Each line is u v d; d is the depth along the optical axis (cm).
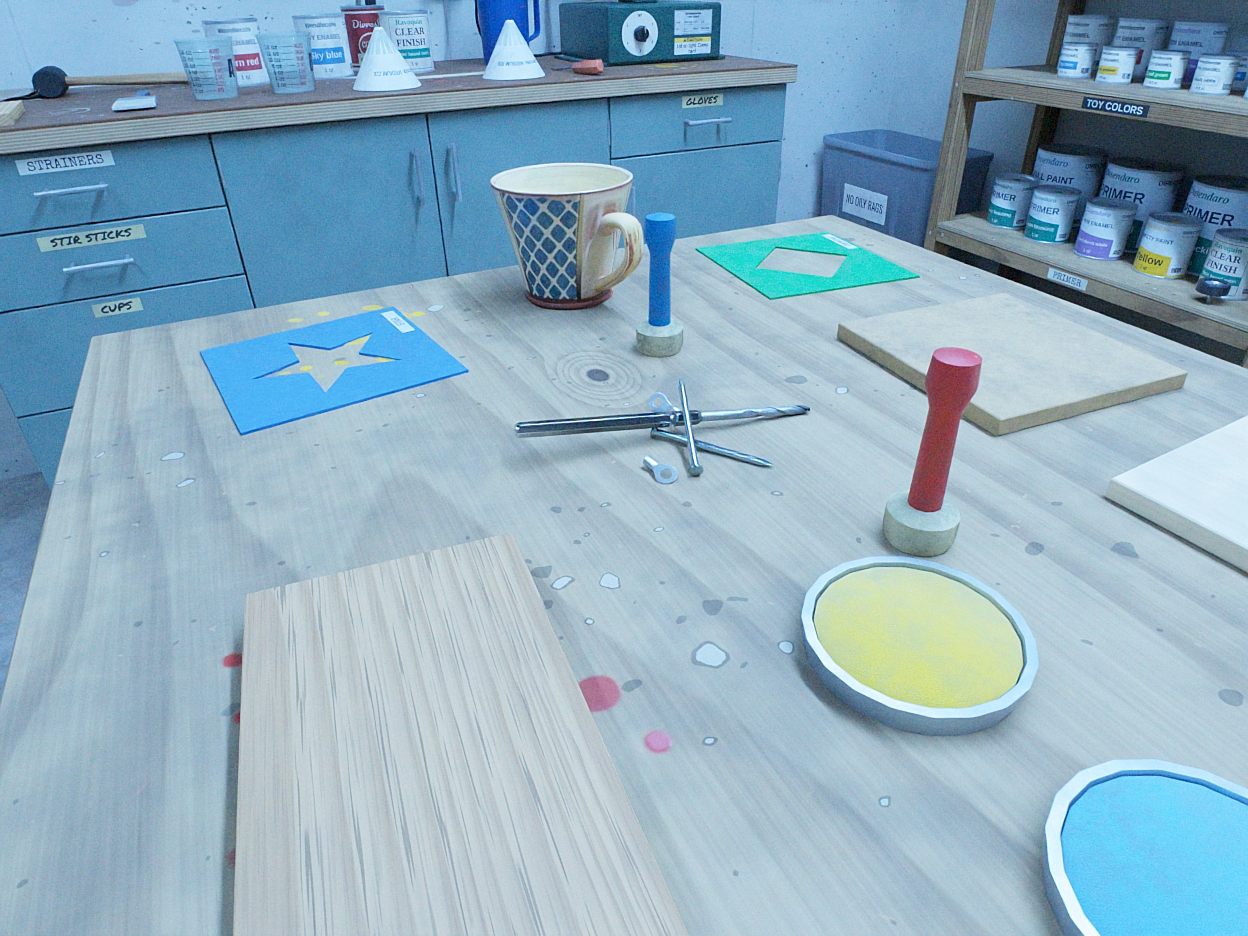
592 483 42.2
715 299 65.5
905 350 53.3
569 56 195.4
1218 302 161.5
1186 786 24.5
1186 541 37.1
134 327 145.6
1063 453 44.0
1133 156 200.8
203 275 146.7
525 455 44.8
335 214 152.0
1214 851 22.6
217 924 22.6
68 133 125.9
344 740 25.9
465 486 42.2
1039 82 177.3
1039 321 57.4
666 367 54.4
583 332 59.9
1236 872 22.0
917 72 256.6
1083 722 28.3
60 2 164.0
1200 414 47.6
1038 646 31.5
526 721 26.5
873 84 263.8
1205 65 155.6
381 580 32.8
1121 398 48.6
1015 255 194.8
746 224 194.9
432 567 33.5
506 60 159.1
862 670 29.0
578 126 164.9
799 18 240.8
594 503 40.6
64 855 24.4
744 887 23.4
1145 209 184.9
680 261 74.2
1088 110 168.8
